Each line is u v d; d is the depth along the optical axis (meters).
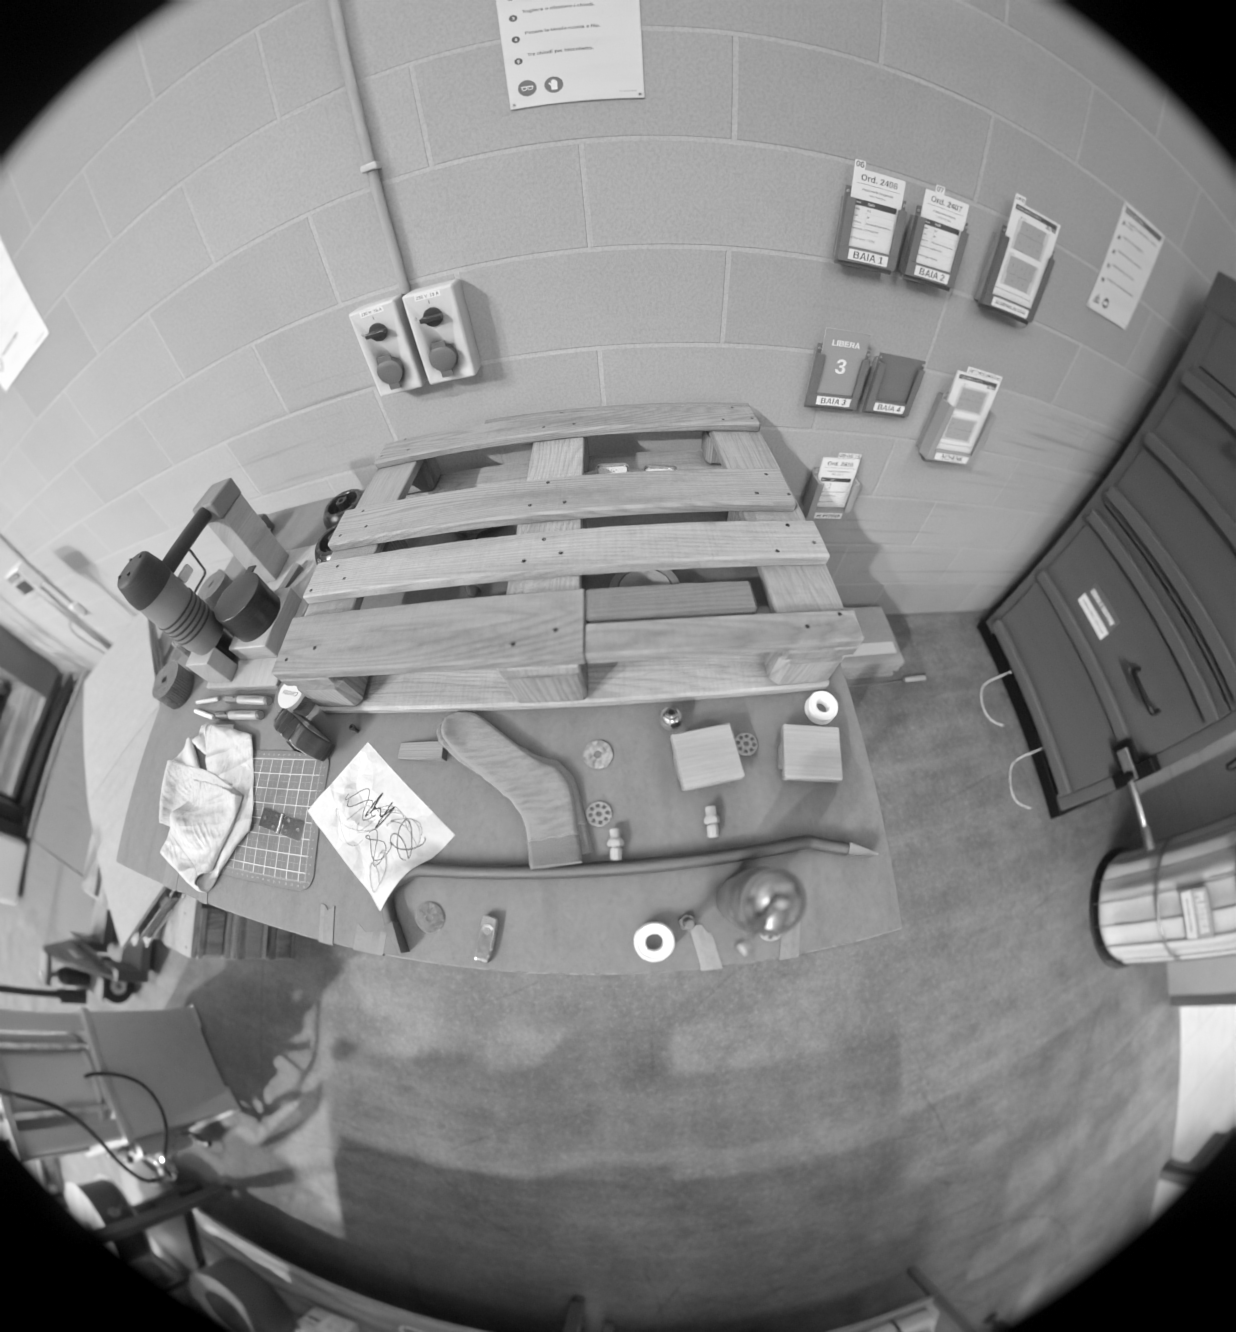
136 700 0.905
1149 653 0.647
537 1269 0.395
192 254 0.364
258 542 0.704
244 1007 0.816
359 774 0.545
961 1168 0.429
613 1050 0.840
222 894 0.433
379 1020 0.865
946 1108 0.580
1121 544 0.712
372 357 0.629
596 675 0.593
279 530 0.895
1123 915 0.650
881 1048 0.749
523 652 0.477
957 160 0.304
